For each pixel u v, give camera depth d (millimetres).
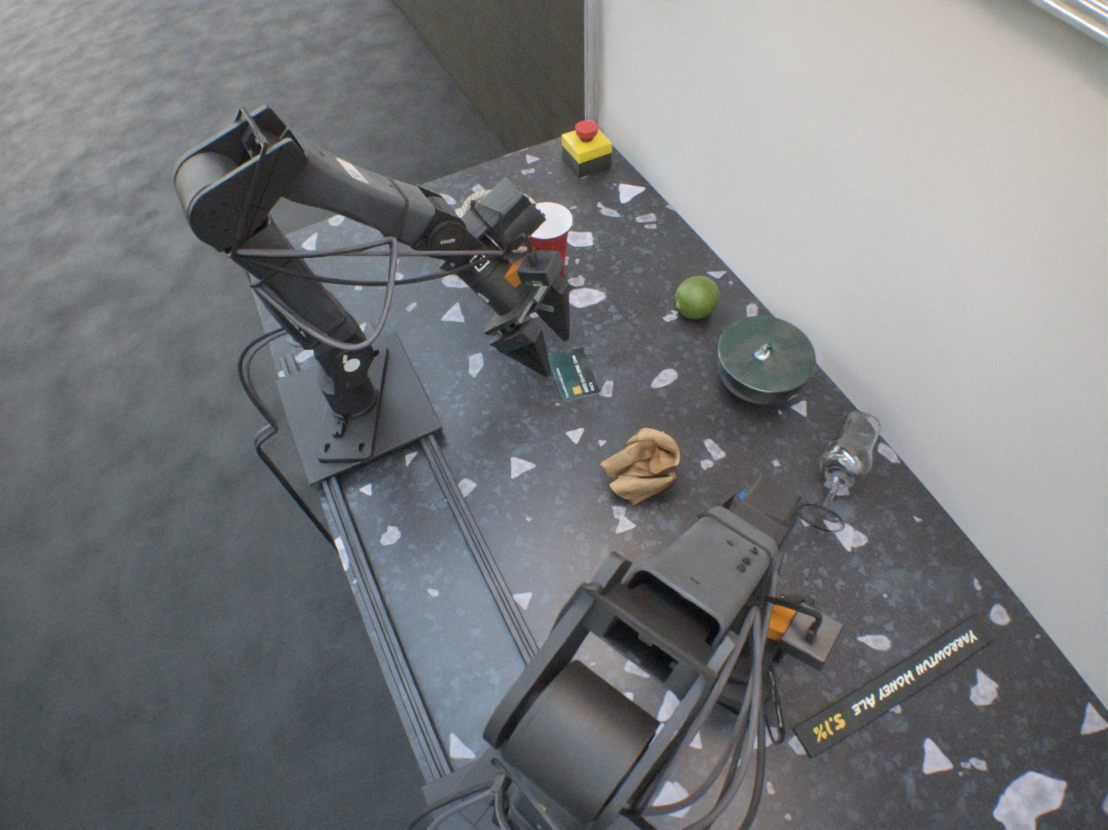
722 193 1007
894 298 771
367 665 1542
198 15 3494
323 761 1423
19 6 3907
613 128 1236
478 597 797
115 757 1423
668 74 1000
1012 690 702
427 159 2591
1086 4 426
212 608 1627
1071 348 579
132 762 1418
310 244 1152
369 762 1421
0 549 1728
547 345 1005
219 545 1723
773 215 917
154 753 1431
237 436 1912
